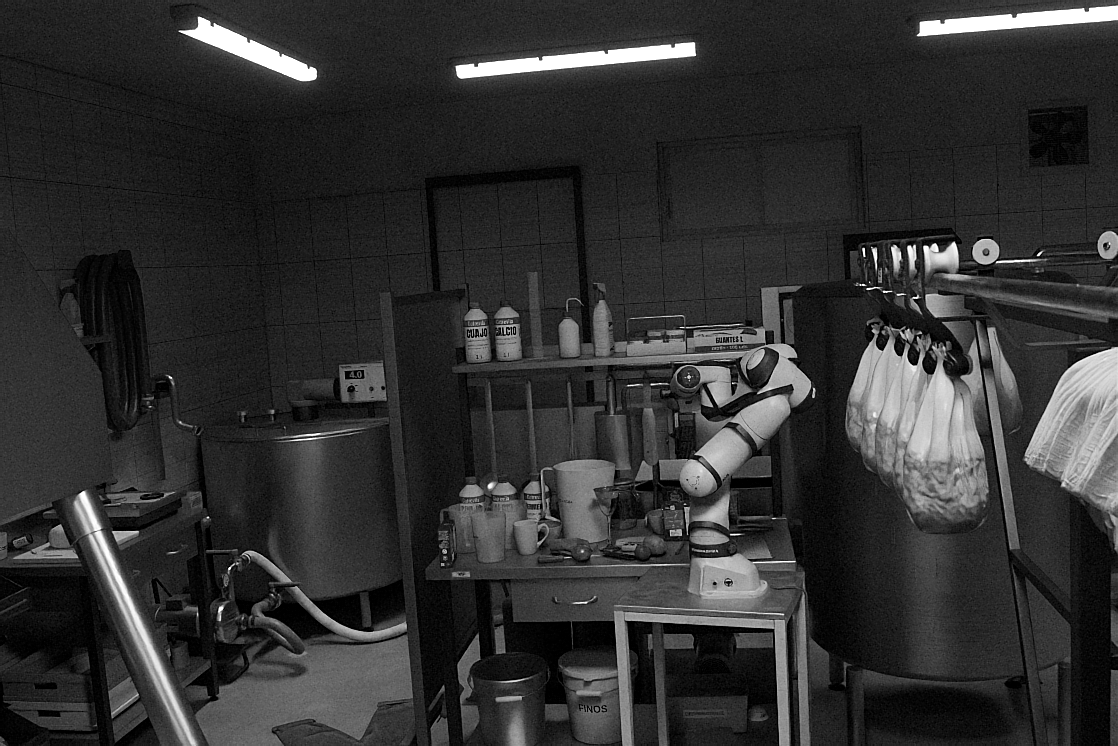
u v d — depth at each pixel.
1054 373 3.487
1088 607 1.658
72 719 4.001
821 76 6.171
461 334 4.379
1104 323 1.624
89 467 1.886
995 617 3.492
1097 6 4.710
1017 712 4.084
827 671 4.639
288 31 4.413
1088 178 5.998
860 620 3.684
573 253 6.513
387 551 5.669
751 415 2.838
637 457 5.913
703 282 6.407
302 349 6.855
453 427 4.180
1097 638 1.661
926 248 1.669
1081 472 1.295
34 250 4.577
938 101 6.083
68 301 4.634
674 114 6.328
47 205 4.681
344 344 6.806
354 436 5.506
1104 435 1.267
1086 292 0.963
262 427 5.491
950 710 4.152
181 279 5.836
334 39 4.625
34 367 1.747
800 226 6.385
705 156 6.409
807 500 3.916
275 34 4.449
